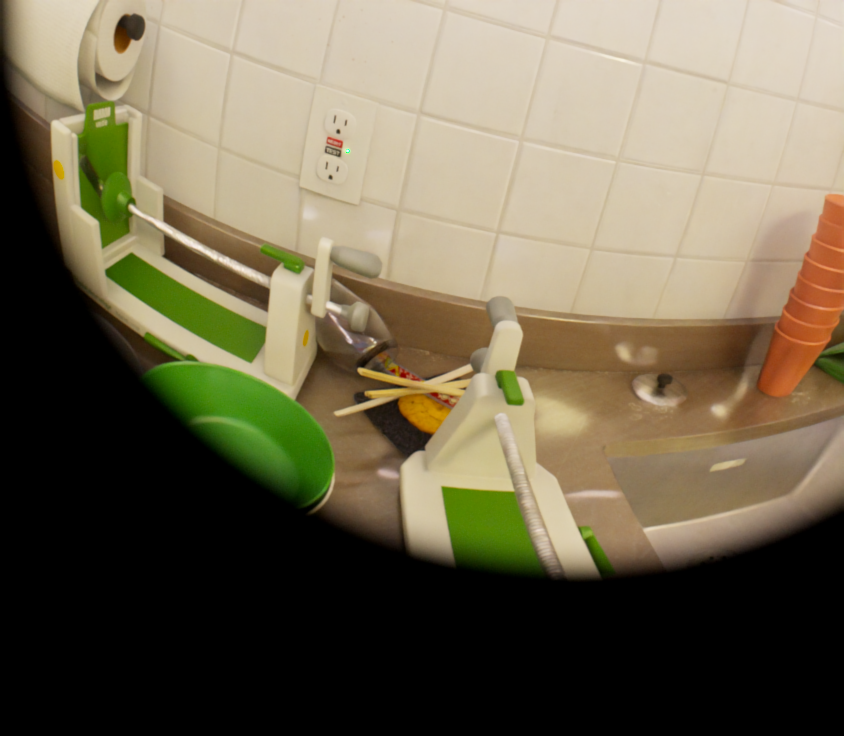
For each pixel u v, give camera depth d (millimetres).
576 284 549
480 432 271
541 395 457
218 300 366
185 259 422
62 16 294
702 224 585
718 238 590
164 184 439
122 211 309
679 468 407
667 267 574
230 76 469
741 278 598
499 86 535
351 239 494
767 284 608
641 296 566
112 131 340
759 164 603
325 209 489
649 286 569
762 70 605
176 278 357
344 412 309
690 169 581
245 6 475
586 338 530
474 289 522
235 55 471
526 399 281
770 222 607
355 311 345
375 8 508
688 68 582
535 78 544
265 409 234
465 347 498
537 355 516
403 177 510
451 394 373
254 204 469
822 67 627
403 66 514
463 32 528
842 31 635
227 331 326
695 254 583
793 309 520
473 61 530
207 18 463
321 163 483
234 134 467
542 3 547
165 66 447
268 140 477
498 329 315
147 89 440
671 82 577
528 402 281
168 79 448
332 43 497
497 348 312
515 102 538
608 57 561
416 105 516
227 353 296
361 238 496
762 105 604
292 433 225
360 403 343
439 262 515
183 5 456
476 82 530
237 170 466
